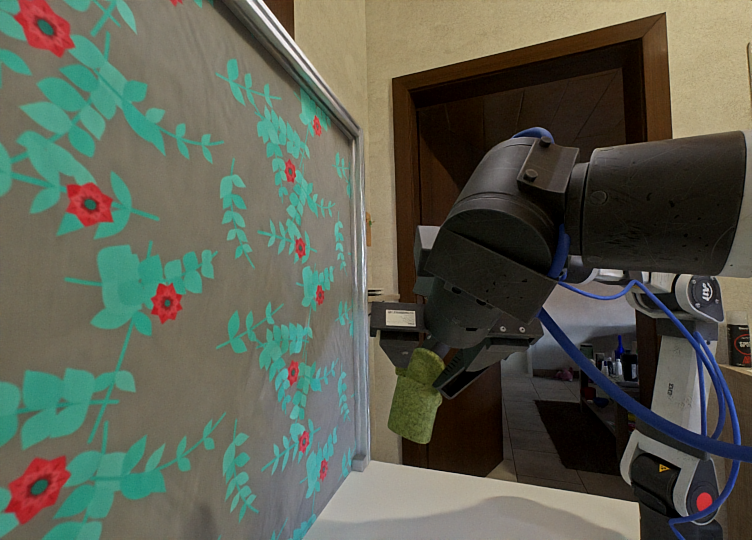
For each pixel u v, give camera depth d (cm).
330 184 71.7
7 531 22.0
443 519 60.0
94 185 27.6
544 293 15.8
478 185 17.0
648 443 50.9
